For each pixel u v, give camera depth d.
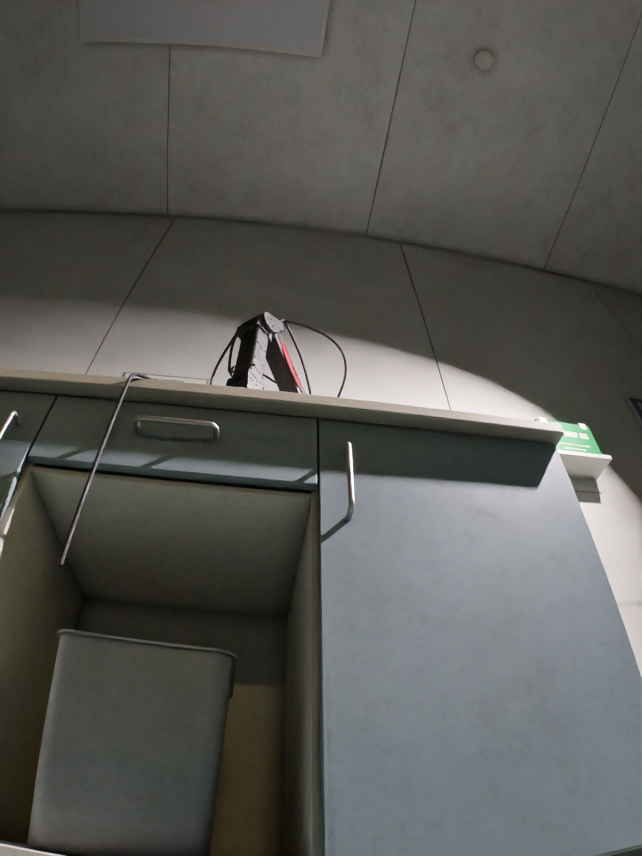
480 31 2.022
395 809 0.517
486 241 2.864
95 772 0.553
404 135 2.424
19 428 0.829
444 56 2.120
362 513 0.822
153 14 1.902
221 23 1.960
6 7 1.806
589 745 0.592
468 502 0.873
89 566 1.013
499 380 2.023
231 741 0.956
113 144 2.388
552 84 2.186
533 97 2.244
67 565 0.993
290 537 0.934
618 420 1.982
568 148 2.430
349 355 1.971
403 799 0.527
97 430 0.856
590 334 2.487
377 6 1.954
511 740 0.591
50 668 0.897
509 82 2.197
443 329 2.231
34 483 0.813
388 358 1.999
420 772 0.552
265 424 0.930
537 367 2.149
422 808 0.521
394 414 0.964
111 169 2.487
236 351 1.883
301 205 2.708
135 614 1.115
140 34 1.964
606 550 1.479
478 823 0.513
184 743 0.604
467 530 0.829
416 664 0.654
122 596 1.107
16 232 2.388
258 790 0.894
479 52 2.082
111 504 0.860
